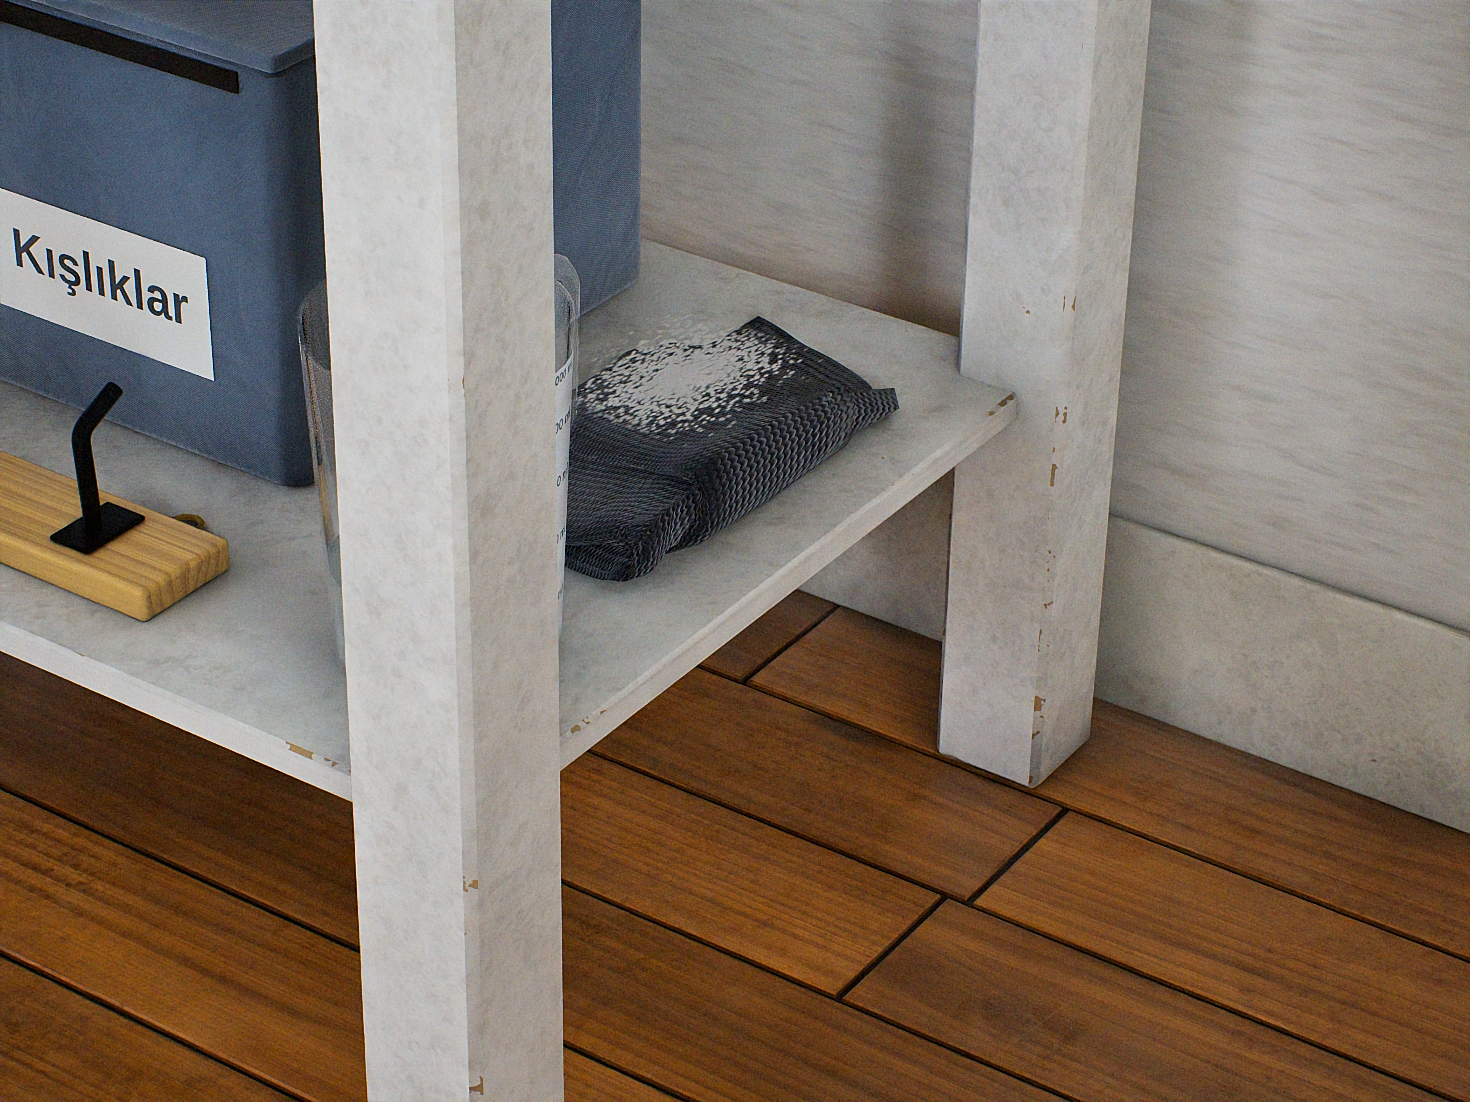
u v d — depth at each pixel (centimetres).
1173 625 174.3
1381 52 154.5
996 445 163.8
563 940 161.0
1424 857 167.8
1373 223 158.5
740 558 148.3
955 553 168.1
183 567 144.0
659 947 160.6
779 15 173.0
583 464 151.2
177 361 152.8
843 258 177.3
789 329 167.0
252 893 163.8
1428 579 165.1
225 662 140.6
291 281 147.4
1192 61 160.4
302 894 163.8
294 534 149.5
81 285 154.4
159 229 149.9
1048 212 156.3
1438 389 160.3
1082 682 172.6
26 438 156.5
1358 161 157.6
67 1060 152.9
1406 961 160.7
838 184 175.4
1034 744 170.6
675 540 147.2
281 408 150.4
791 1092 151.8
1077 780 173.0
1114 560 174.7
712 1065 153.3
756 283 171.2
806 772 173.3
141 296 152.4
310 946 160.3
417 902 130.9
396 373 119.3
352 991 157.5
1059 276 157.5
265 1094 151.1
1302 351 163.7
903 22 168.8
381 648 125.9
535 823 131.3
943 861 166.9
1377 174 157.3
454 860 128.6
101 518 145.8
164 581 143.1
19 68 150.7
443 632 123.6
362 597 125.3
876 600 185.2
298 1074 152.4
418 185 114.8
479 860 128.7
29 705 177.4
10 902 162.9
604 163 164.8
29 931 161.0
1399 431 162.5
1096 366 162.3
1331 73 156.4
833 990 158.1
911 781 172.7
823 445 154.4
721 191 180.0
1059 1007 157.3
